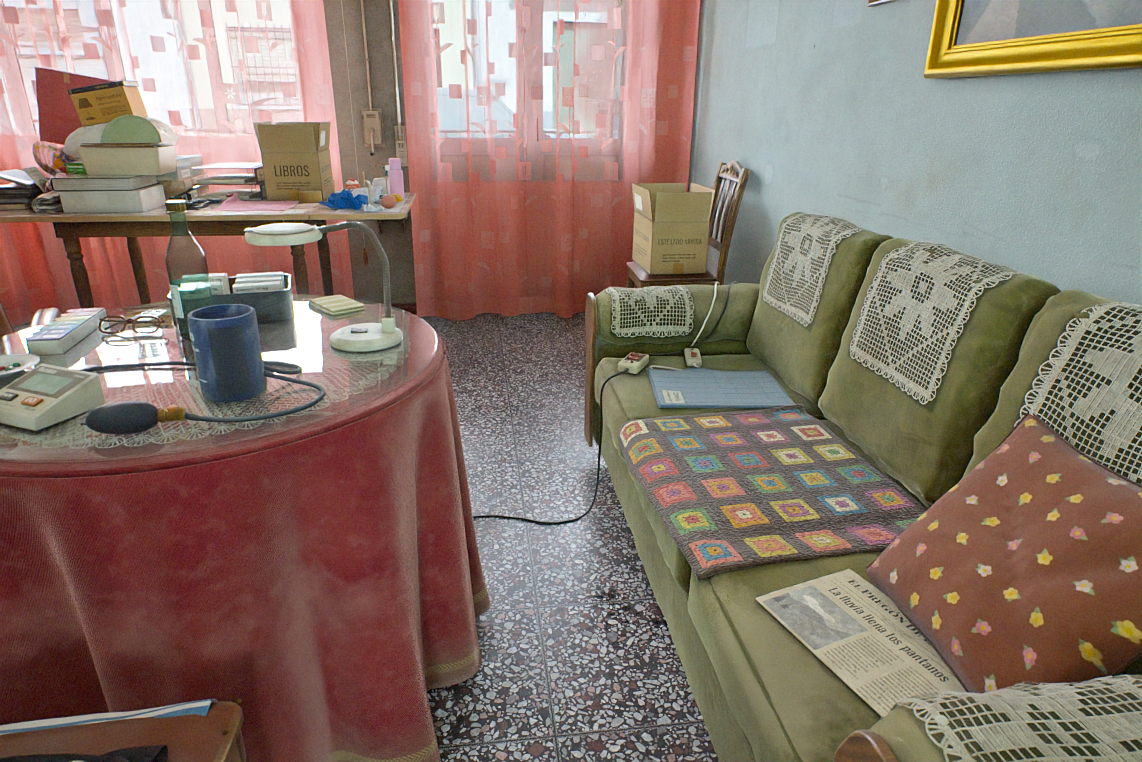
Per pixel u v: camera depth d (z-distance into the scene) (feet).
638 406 6.320
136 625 3.310
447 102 12.184
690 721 4.872
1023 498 3.451
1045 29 5.144
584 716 4.903
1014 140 5.523
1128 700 2.443
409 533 4.109
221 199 11.187
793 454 5.431
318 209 10.364
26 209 10.065
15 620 3.390
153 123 10.818
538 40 12.743
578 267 13.762
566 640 5.596
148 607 3.282
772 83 9.863
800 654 3.480
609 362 7.382
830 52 8.261
